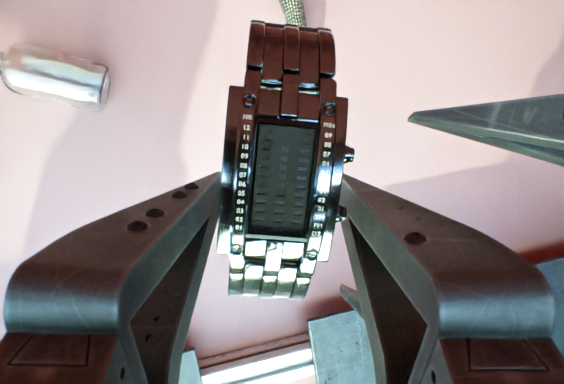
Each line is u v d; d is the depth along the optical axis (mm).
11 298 72
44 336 72
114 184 387
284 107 114
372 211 105
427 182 450
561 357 70
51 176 375
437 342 73
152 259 85
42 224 379
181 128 391
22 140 366
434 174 450
